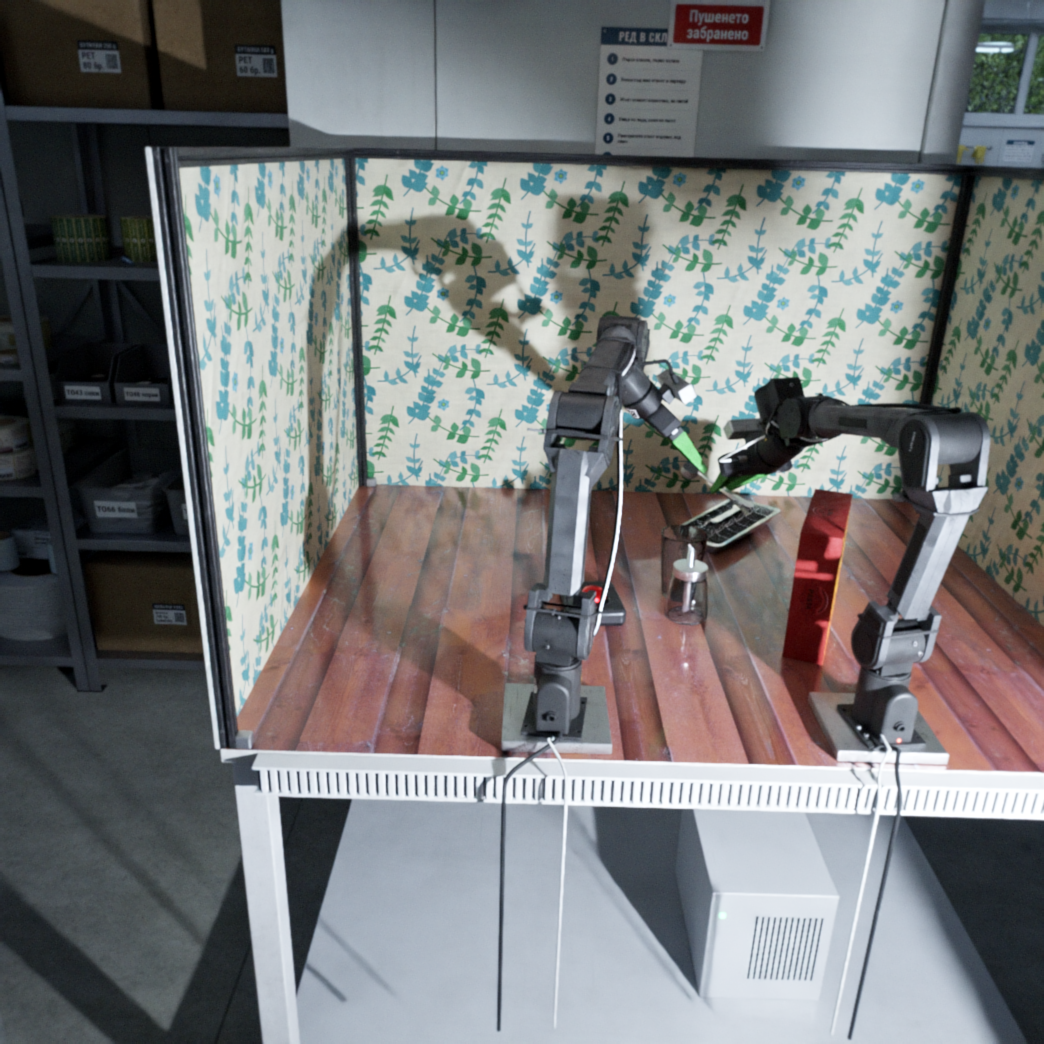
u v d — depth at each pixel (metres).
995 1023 1.613
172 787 2.502
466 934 1.764
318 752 1.207
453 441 2.118
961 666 1.452
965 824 2.447
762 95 1.922
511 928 1.781
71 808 2.414
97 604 2.866
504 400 2.080
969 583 1.737
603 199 1.919
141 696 2.905
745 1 1.855
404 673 1.390
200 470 1.063
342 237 1.884
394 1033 1.564
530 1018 1.598
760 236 1.943
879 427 1.179
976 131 9.745
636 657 1.452
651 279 1.978
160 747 2.665
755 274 1.972
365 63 1.907
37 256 2.932
